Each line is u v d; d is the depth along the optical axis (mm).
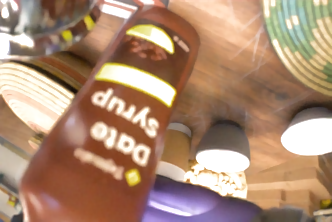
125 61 117
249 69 183
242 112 240
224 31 160
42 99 186
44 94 182
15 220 331
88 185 77
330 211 1652
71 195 72
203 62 196
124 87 109
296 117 196
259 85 195
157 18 145
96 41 216
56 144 83
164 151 270
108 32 200
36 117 212
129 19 145
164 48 132
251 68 181
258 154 316
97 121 93
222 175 285
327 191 1428
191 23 164
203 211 101
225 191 275
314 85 150
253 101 218
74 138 85
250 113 236
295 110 205
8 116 388
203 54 188
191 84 229
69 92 187
